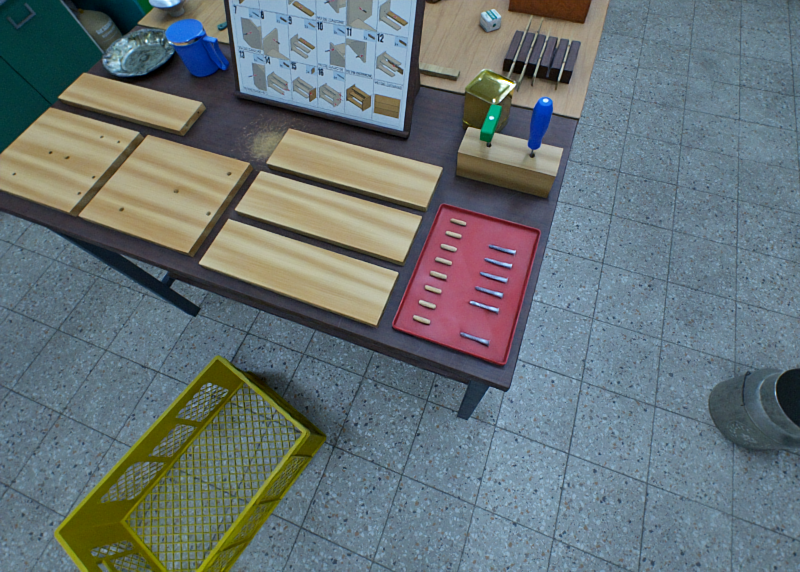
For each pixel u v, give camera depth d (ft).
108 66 3.405
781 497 4.204
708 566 3.973
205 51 3.240
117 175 2.861
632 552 4.053
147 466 4.625
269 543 4.232
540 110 2.204
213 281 2.505
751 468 4.335
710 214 5.790
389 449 4.587
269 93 3.129
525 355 4.997
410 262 2.501
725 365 4.831
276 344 5.212
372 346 4.272
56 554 4.275
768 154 6.229
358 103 2.933
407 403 4.804
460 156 2.617
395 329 2.309
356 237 2.533
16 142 3.059
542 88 3.141
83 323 5.473
